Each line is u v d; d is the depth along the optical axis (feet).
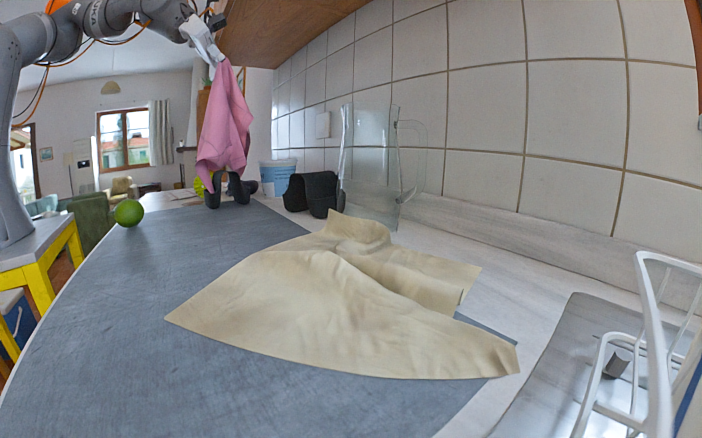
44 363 0.265
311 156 2.828
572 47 0.759
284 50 2.699
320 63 2.404
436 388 0.435
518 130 1.090
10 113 0.512
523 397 0.383
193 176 13.243
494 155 1.225
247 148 1.940
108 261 0.838
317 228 1.483
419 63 1.471
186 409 0.331
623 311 0.586
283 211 1.873
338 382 0.453
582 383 0.376
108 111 11.496
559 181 0.976
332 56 2.215
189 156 12.795
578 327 0.561
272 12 1.749
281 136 3.497
